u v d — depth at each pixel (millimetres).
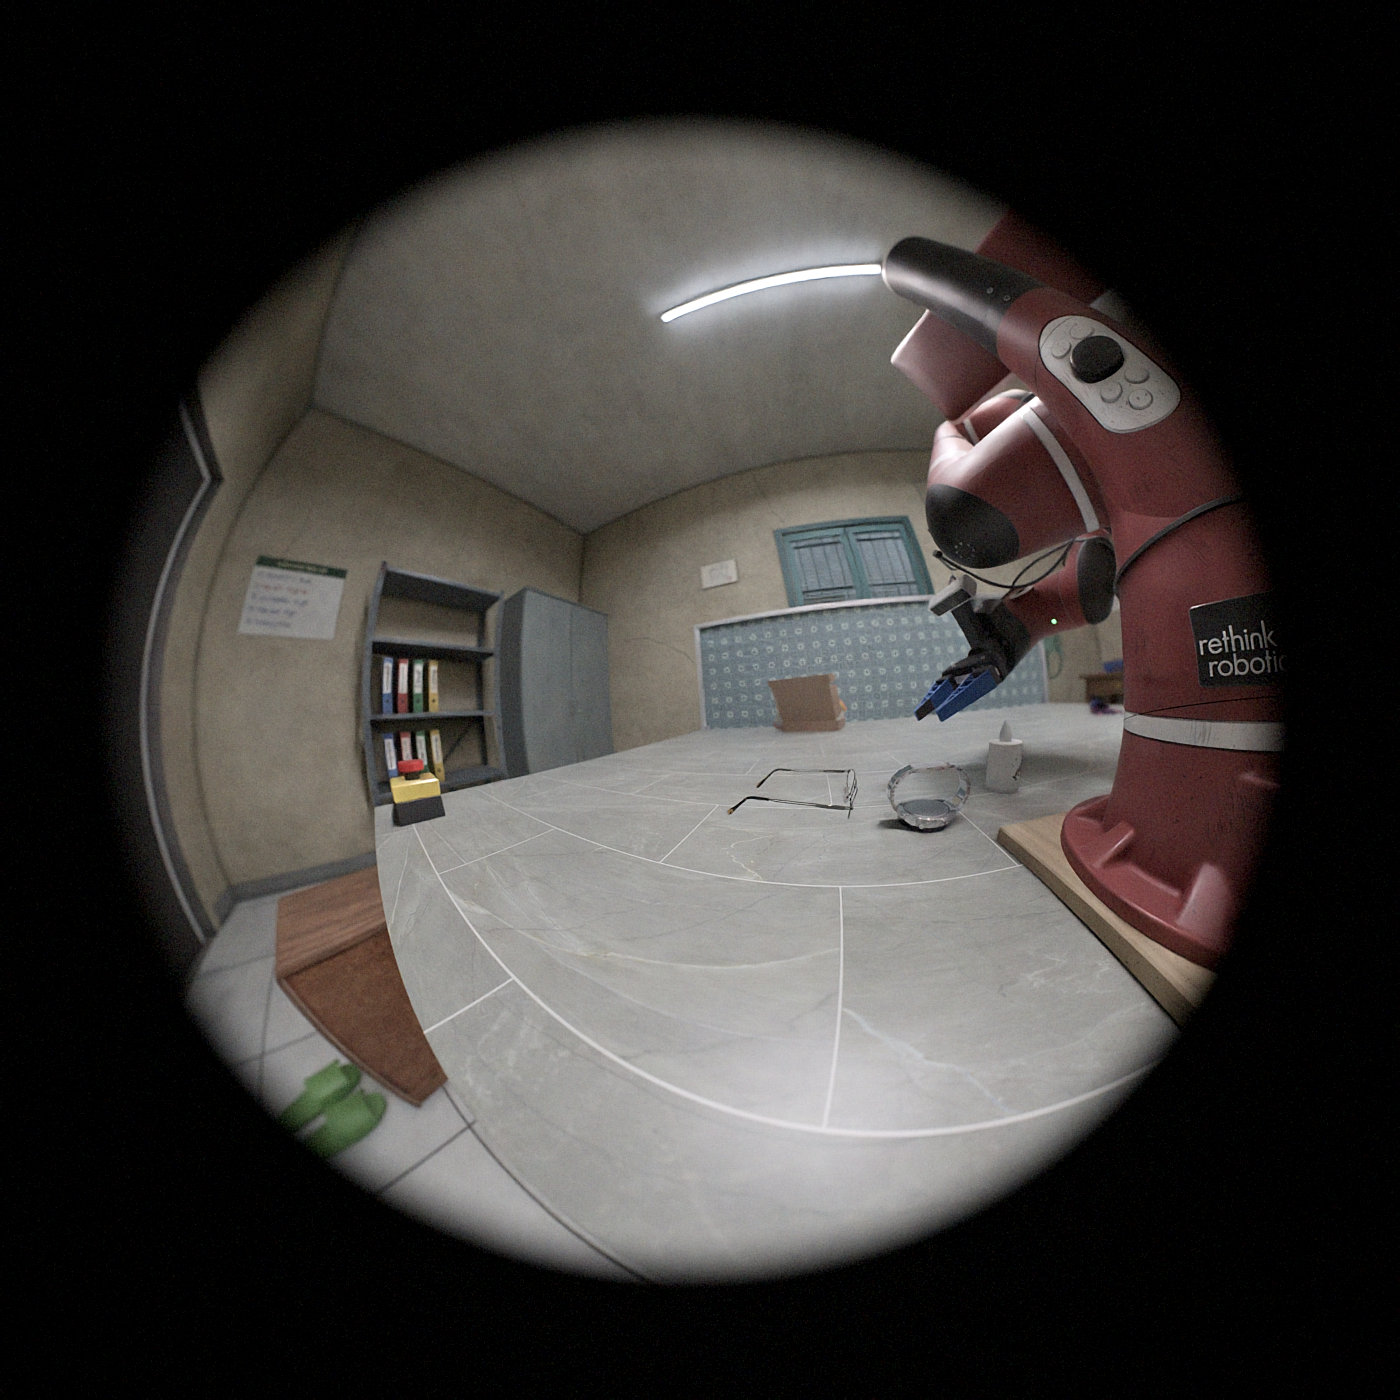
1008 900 53
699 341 602
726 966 85
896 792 256
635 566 2263
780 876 157
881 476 1302
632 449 1478
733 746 763
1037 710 465
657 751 771
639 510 2260
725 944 101
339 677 647
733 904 134
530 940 93
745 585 1841
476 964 64
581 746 1940
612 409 1062
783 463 1639
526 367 565
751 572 1818
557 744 1728
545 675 1677
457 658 1338
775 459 1616
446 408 578
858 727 856
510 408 812
